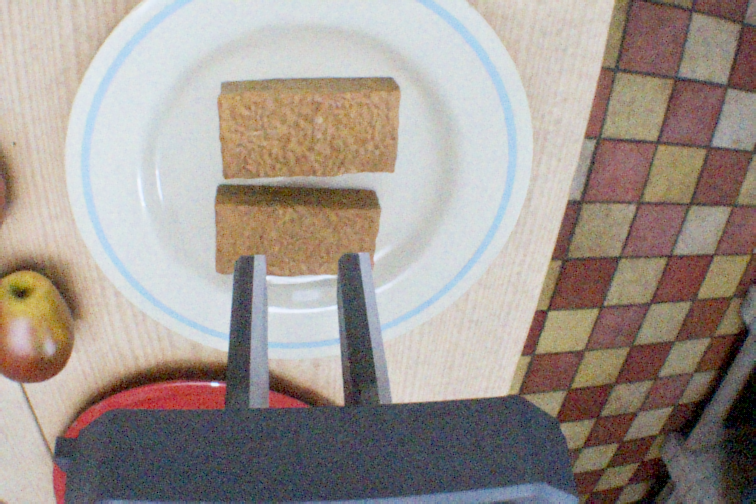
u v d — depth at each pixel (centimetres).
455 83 29.6
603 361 169.4
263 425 13.0
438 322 41.4
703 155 132.4
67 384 40.4
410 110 31.5
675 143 129.8
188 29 26.2
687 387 185.8
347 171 30.8
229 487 11.9
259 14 26.4
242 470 12.2
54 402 41.4
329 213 32.0
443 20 27.4
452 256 35.7
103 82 26.7
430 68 29.1
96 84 26.7
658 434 200.3
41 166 30.9
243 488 11.9
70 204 30.0
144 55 26.4
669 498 200.8
